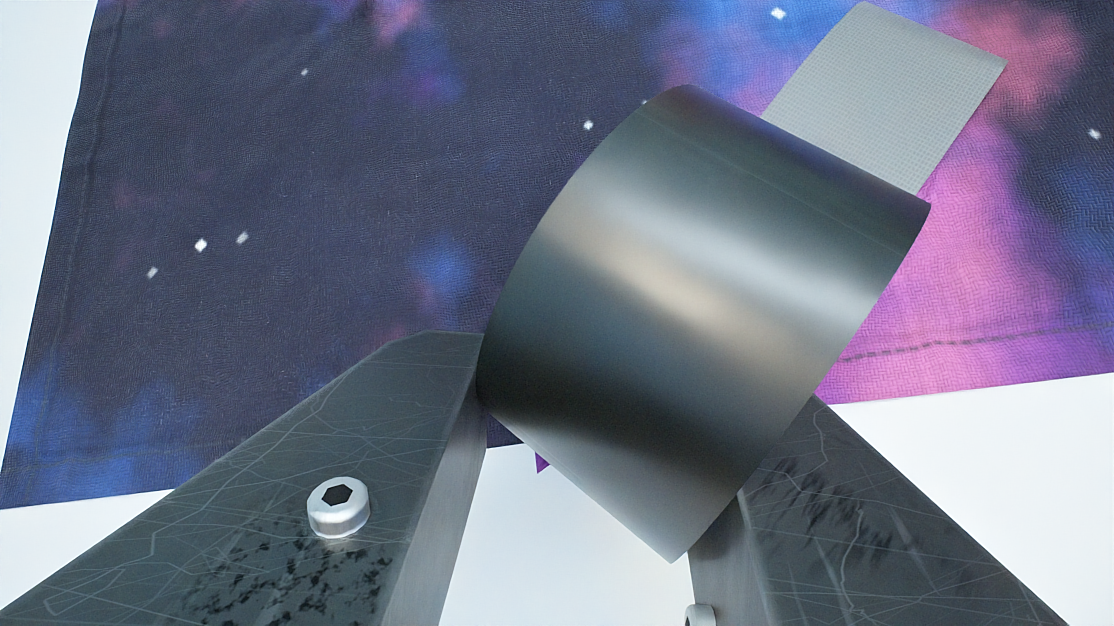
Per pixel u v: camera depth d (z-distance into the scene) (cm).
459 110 16.0
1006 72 13.6
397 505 6.2
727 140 7.4
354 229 15.4
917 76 13.0
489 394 8.5
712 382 6.4
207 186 16.8
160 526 5.8
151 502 14.2
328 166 16.2
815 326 6.1
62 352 15.9
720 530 7.2
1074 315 11.8
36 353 16.0
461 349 9.0
